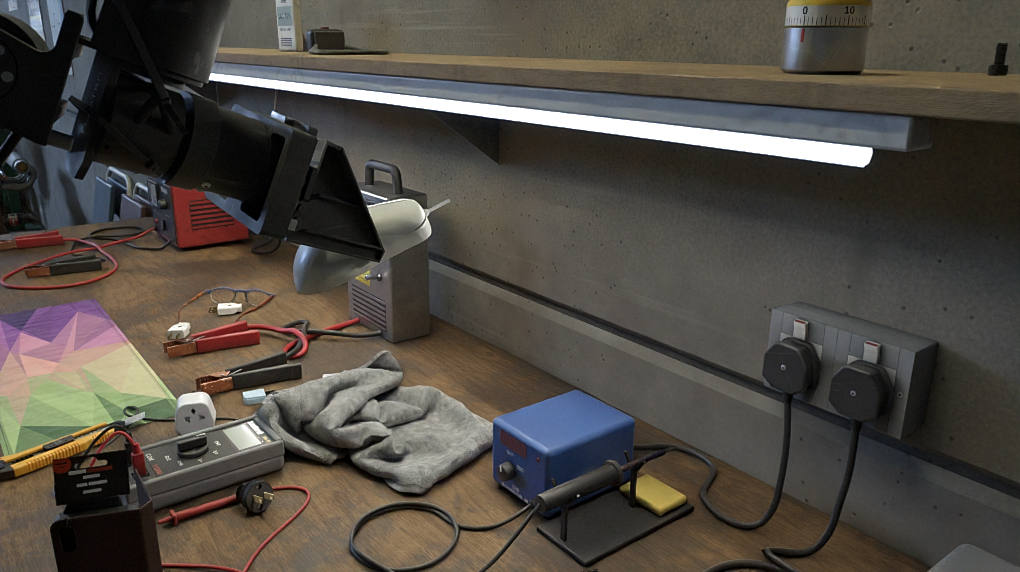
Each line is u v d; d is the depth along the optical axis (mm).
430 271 1427
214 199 562
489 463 934
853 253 767
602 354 1090
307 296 1535
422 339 1318
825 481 839
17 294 1540
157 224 1955
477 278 1329
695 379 963
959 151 673
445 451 943
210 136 486
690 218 922
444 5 1243
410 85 919
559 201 1105
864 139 496
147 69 444
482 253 1282
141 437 992
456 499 861
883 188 731
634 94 642
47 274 1656
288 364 1155
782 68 622
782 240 828
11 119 425
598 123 693
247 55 1309
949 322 705
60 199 4991
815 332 763
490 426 1009
